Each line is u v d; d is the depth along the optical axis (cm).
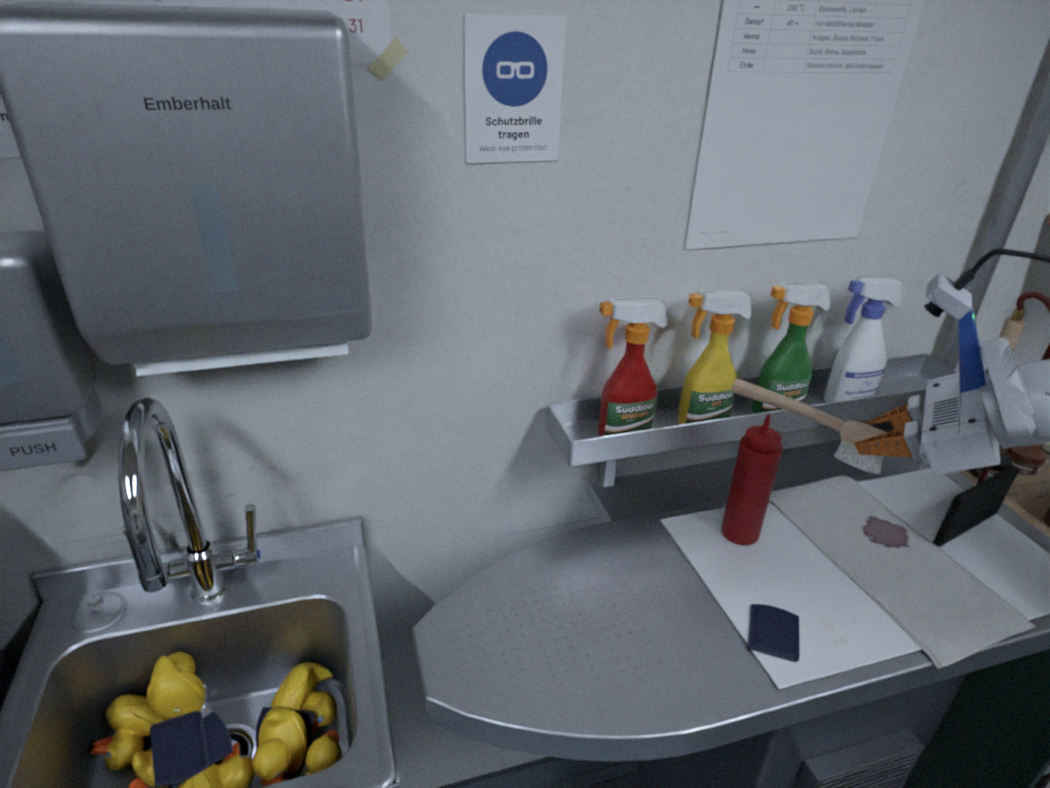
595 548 97.2
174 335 70.9
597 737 72.7
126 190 62.3
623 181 90.4
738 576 92.9
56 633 89.9
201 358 77.5
